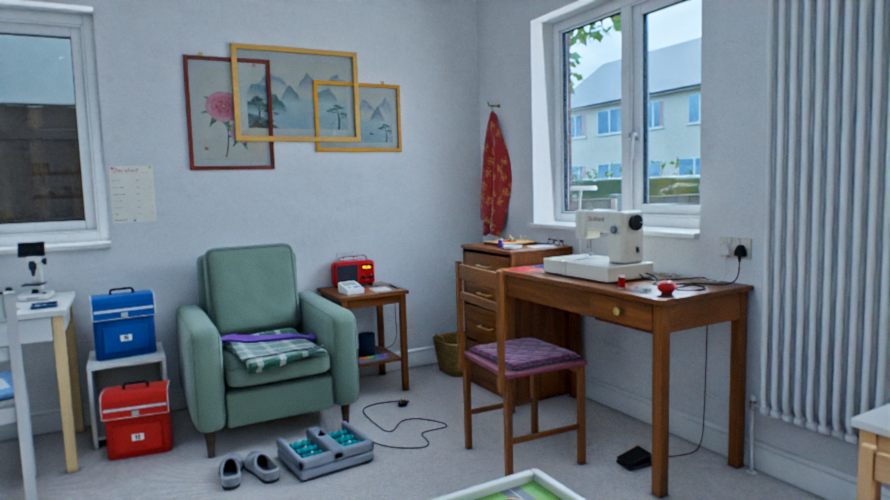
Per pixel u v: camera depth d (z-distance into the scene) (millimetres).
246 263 3180
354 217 3758
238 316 3133
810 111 2109
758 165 2356
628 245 2578
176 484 2465
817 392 2161
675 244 2743
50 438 2971
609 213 2622
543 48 3617
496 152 3856
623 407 3092
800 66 2129
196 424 2628
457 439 2835
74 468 2595
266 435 2945
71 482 2502
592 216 2736
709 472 2431
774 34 2204
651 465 2500
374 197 3811
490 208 3916
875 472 1323
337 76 3636
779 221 2201
